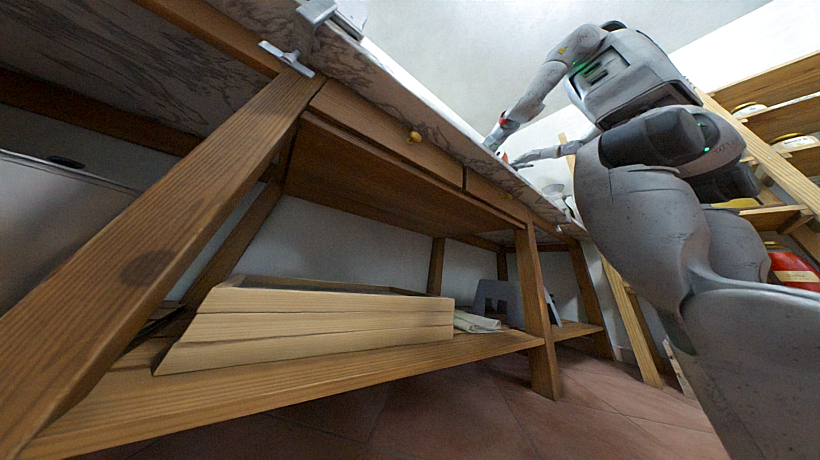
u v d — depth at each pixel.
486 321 0.622
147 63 0.392
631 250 0.219
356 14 0.334
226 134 0.240
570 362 0.819
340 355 0.300
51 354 0.135
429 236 1.204
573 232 1.114
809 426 0.118
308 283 0.570
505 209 0.670
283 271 0.688
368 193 0.626
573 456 0.338
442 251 1.140
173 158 0.606
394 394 0.455
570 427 0.412
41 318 0.136
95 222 0.245
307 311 0.297
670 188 0.211
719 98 0.909
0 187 0.193
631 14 1.195
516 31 1.336
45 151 0.471
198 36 0.281
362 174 0.509
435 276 1.043
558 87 1.664
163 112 0.528
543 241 1.382
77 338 0.142
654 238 0.206
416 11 1.295
